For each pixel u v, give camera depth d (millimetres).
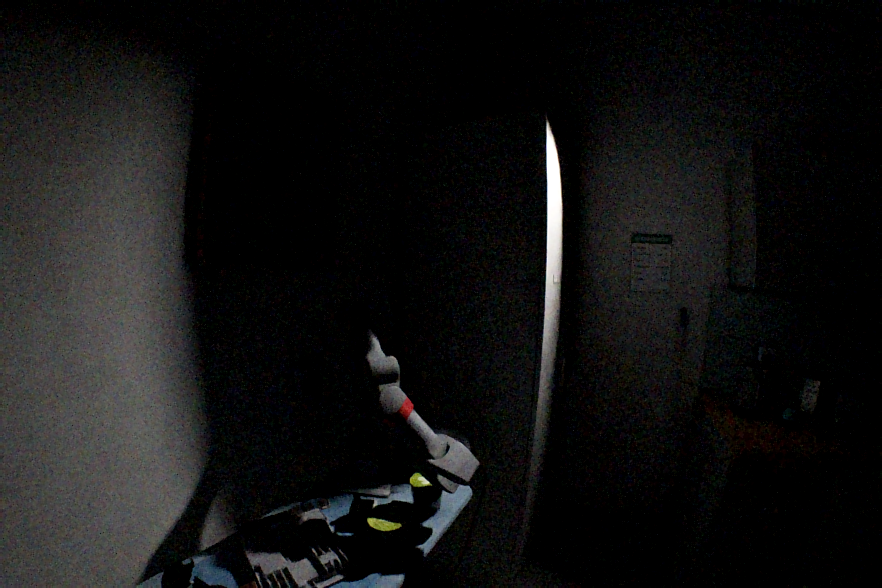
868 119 749
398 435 654
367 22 899
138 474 451
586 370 1665
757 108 1090
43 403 303
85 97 309
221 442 632
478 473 1142
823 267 842
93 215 375
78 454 350
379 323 1149
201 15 448
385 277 1160
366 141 997
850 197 737
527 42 1605
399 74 1100
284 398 800
